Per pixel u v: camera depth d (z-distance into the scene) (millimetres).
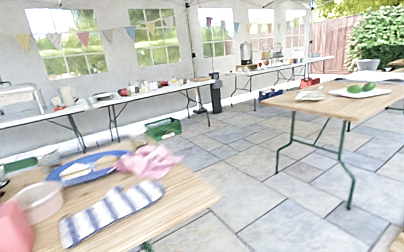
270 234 1329
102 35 3109
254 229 1382
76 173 817
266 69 3845
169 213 576
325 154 2172
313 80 5043
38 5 2646
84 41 2947
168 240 1381
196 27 3896
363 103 1295
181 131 3262
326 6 11298
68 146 3312
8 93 2031
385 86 1647
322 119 3139
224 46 4324
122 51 3303
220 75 4445
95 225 529
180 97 4055
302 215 1443
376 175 1749
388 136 2382
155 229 536
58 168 872
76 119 3183
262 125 3198
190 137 3072
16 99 2087
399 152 2040
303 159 2132
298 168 1991
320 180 1778
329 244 1211
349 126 2578
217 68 4364
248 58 3848
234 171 2079
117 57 3293
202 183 692
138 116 3704
